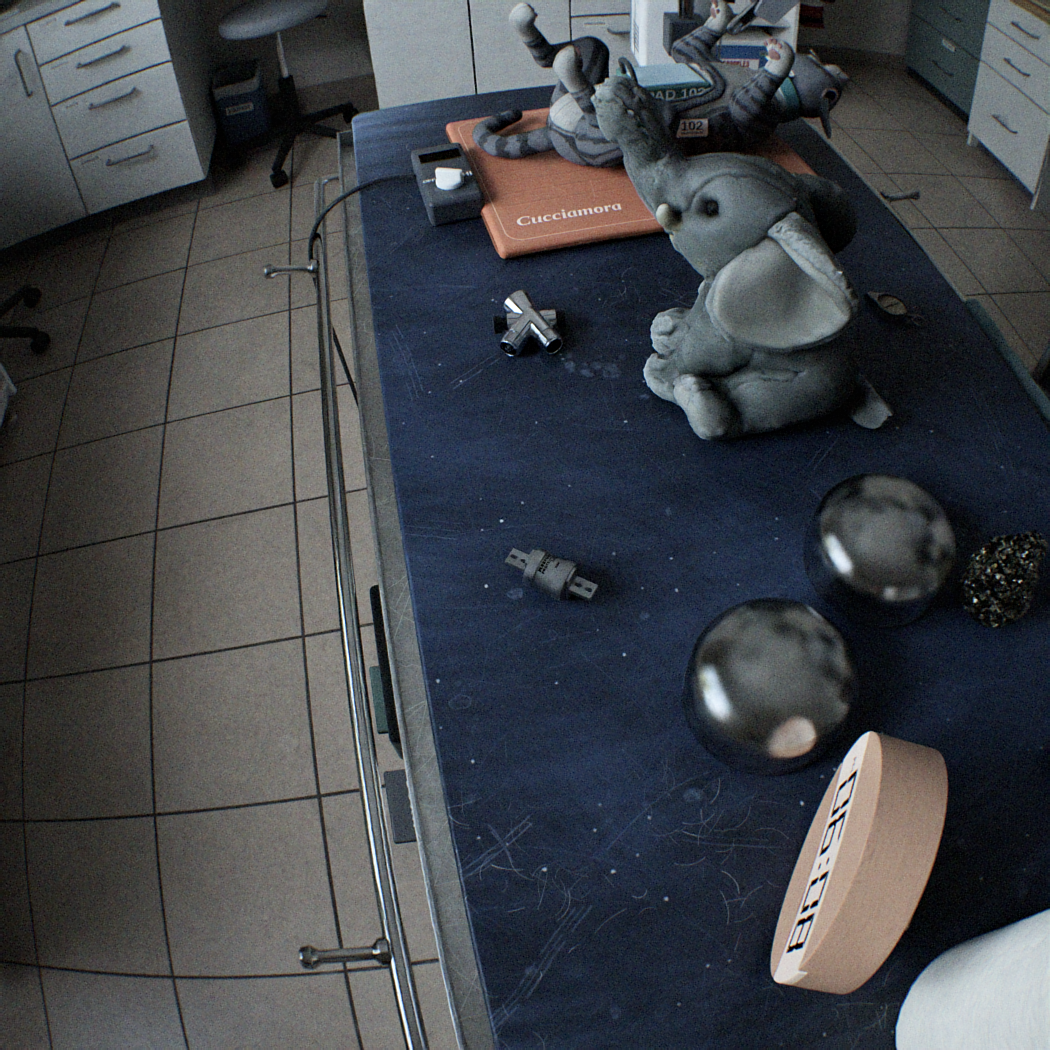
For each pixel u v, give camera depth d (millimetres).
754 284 538
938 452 645
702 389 619
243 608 1473
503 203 842
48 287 2128
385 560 682
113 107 1882
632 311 755
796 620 500
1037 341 1793
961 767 489
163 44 1770
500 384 709
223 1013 1043
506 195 851
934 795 345
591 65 845
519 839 490
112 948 1096
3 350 1980
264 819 1243
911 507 539
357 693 598
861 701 526
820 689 472
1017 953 287
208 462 1678
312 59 2476
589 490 640
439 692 551
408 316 767
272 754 1309
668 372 666
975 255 1997
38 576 1534
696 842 482
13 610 1488
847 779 424
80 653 1428
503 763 520
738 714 475
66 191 2056
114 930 1116
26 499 1656
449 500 641
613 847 484
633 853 481
